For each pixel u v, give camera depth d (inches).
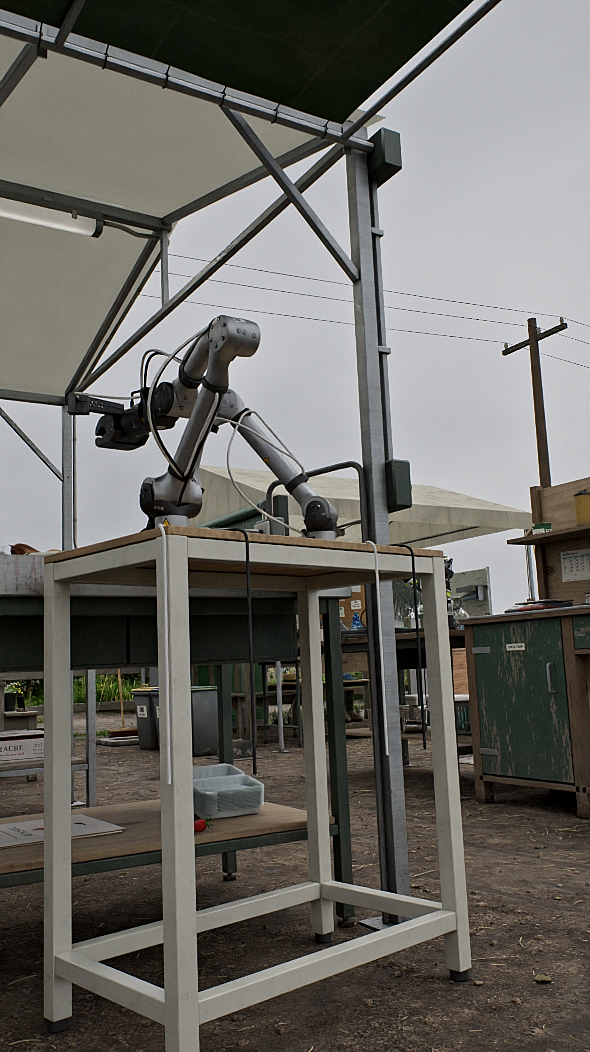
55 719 67.75
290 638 96.36
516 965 74.78
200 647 90.73
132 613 81.22
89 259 155.09
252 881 108.33
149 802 104.34
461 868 73.04
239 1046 60.92
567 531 162.58
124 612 80.84
